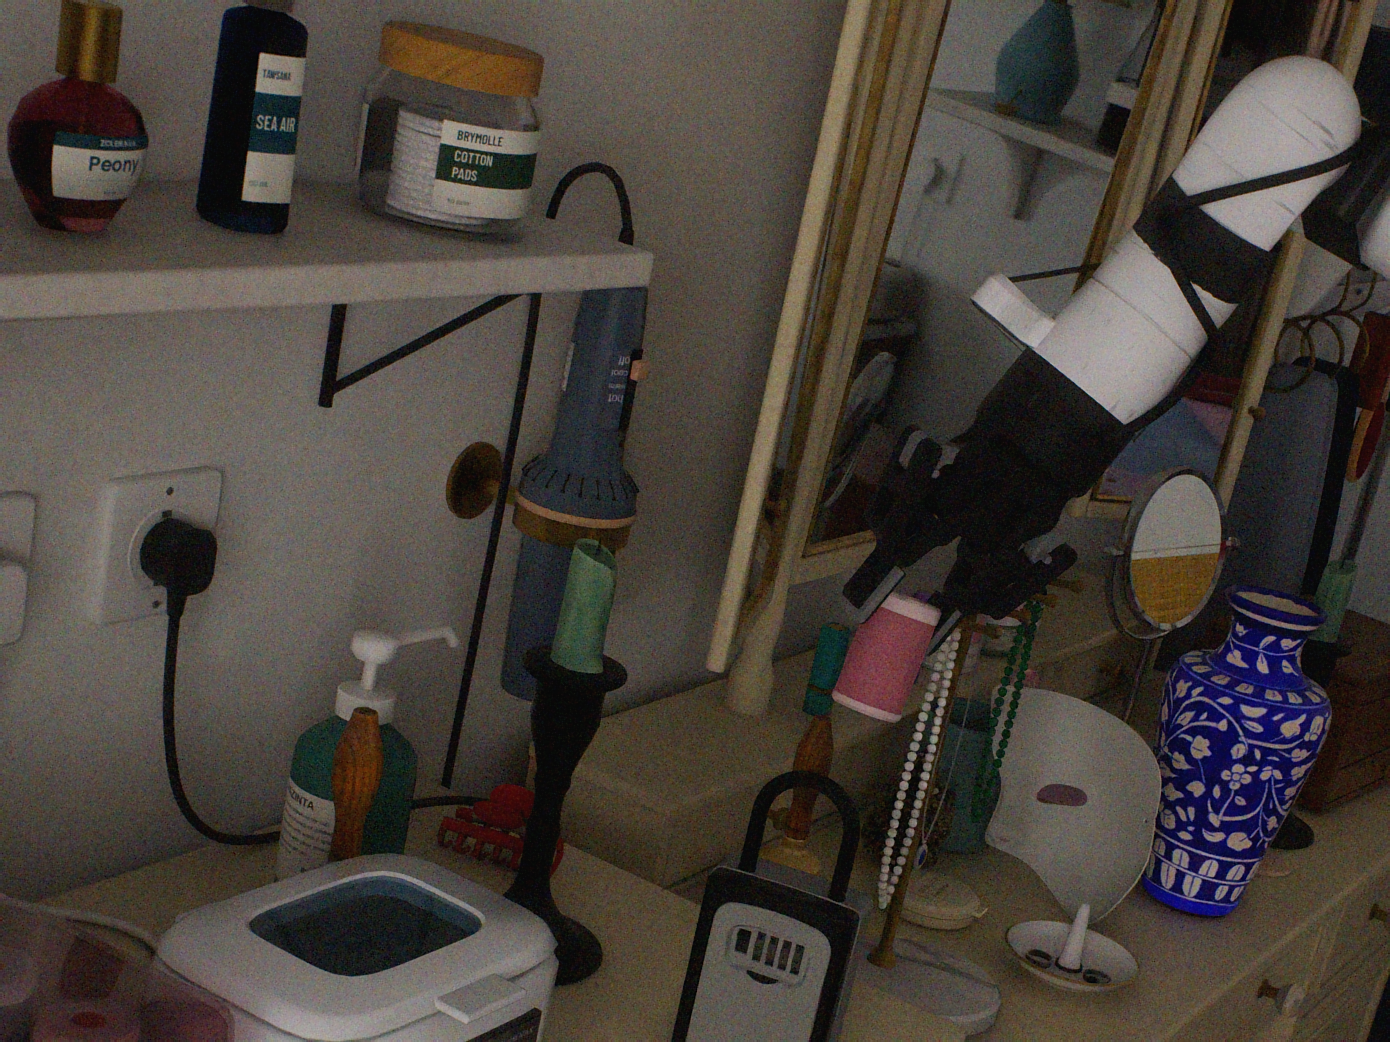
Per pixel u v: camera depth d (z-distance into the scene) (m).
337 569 1.431
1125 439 1.241
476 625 1.512
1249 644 1.761
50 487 1.208
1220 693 1.744
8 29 1.086
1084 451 1.228
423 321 1.416
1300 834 2.032
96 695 1.293
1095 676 2.243
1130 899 1.832
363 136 1.226
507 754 1.673
